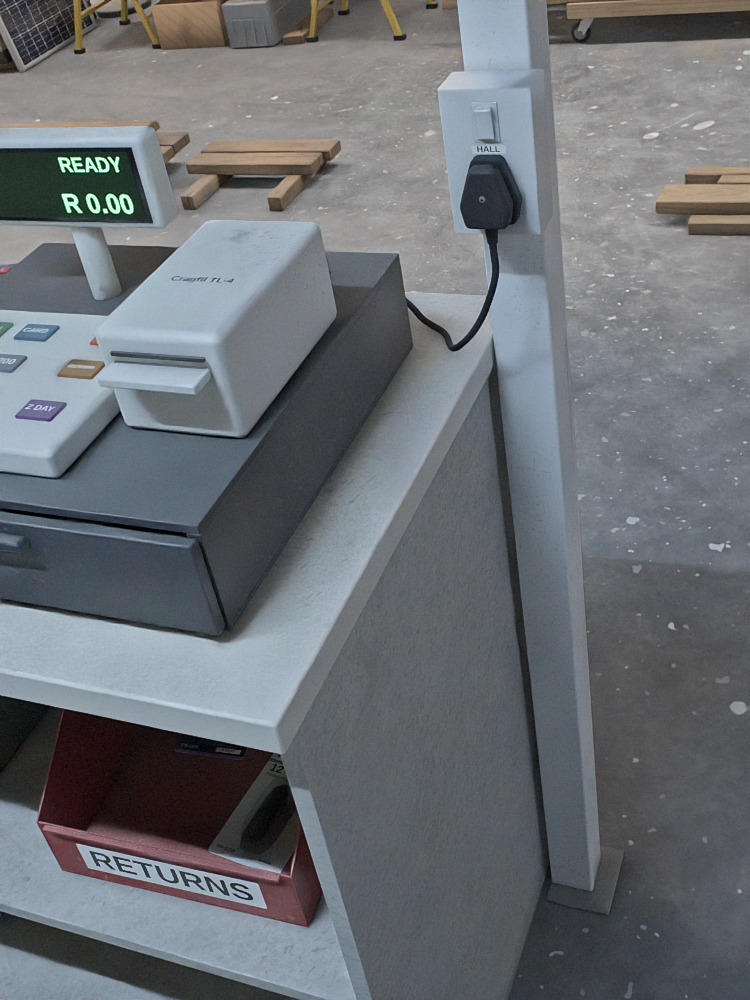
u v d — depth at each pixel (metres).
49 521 0.861
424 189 3.764
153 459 0.886
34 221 1.077
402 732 1.072
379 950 1.078
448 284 3.229
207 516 0.823
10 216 1.081
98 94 5.113
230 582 0.864
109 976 1.594
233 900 1.210
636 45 4.537
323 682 0.892
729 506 2.315
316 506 0.989
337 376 1.000
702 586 2.151
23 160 1.034
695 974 1.573
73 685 0.864
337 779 0.939
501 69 0.985
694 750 1.863
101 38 5.844
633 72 4.309
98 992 1.577
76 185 1.030
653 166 3.633
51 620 0.924
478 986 1.430
